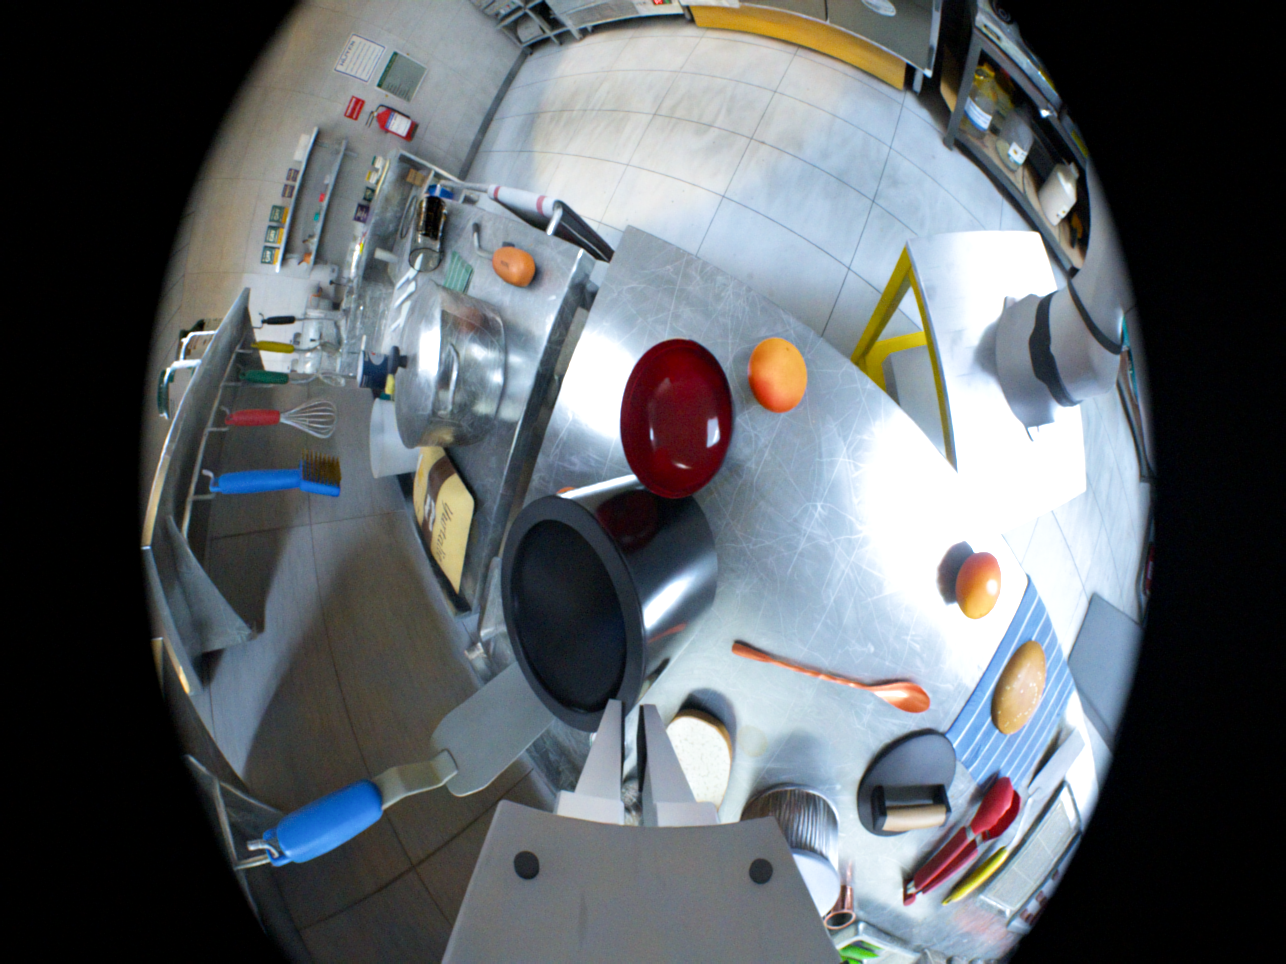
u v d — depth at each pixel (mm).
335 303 1560
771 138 990
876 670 256
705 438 316
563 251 424
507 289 488
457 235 589
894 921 188
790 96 912
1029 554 561
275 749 137
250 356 349
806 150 927
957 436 300
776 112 958
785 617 305
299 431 506
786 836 237
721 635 340
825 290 973
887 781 230
